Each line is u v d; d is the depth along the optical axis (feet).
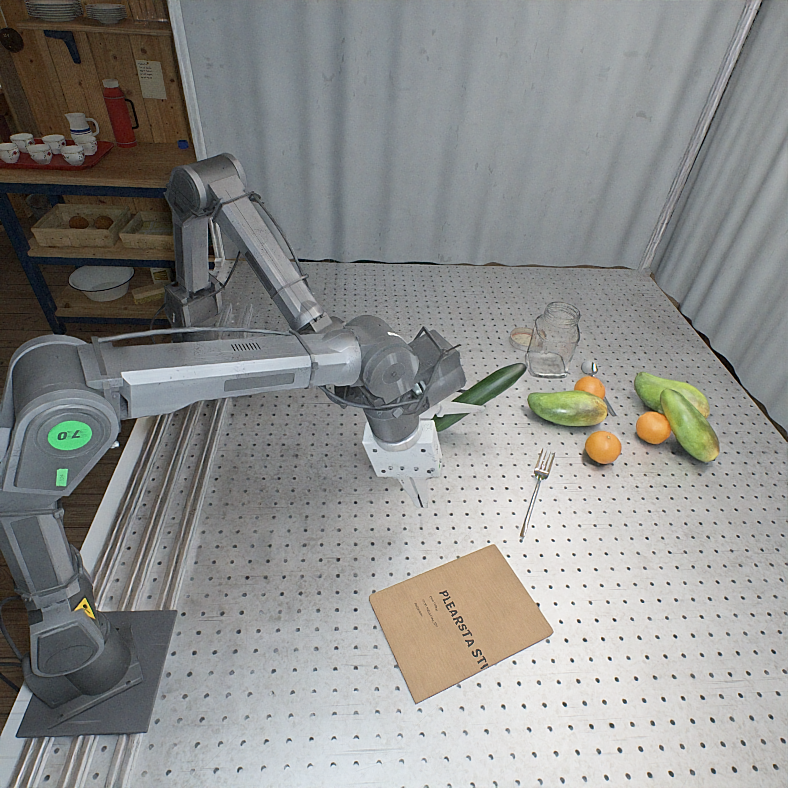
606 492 2.881
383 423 1.869
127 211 7.933
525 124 4.020
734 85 3.769
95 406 1.167
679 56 3.742
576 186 4.339
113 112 7.125
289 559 2.479
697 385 3.627
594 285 4.596
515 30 3.577
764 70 3.479
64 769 1.773
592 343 3.935
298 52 3.607
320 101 3.817
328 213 4.409
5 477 1.158
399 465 2.176
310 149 4.026
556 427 3.242
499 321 4.089
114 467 6.393
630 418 3.339
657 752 1.964
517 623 2.293
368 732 1.964
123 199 8.258
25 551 1.376
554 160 4.187
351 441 3.063
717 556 2.614
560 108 3.915
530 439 3.153
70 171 6.695
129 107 7.381
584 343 3.929
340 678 2.100
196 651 2.153
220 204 2.317
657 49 3.710
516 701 2.071
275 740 1.929
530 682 2.127
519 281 4.576
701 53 3.742
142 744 1.896
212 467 2.864
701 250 4.145
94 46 6.878
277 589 2.365
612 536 2.670
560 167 4.243
